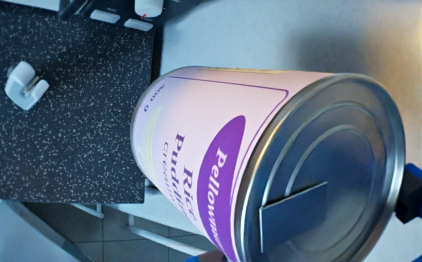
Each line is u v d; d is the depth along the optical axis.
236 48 0.357
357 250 0.111
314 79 0.088
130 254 1.348
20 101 0.313
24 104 0.314
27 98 0.291
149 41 0.460
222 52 0.375
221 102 0.105
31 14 0.349
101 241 1.271
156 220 0.450
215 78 0.127
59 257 0.435
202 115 0.109
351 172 0.099
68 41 0.382
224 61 0.370
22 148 0.336
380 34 0.228
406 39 0.210
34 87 0.276
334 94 0.089
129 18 0.394
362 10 0.241
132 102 0.436
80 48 0.392
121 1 0.348
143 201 0.433
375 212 0.112
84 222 1.235
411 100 0.205
